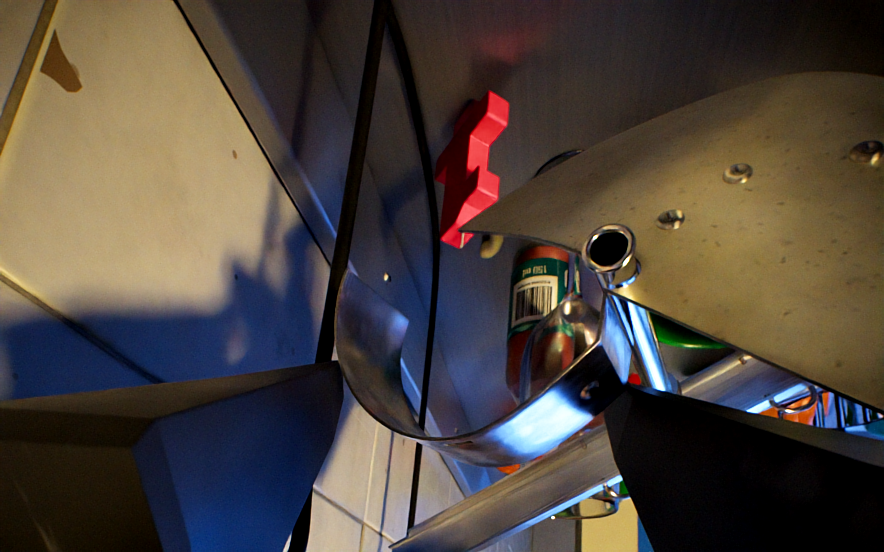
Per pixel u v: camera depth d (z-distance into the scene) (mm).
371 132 342
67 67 165
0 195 146
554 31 276
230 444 81
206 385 87
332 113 306
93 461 59
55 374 163
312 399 112
